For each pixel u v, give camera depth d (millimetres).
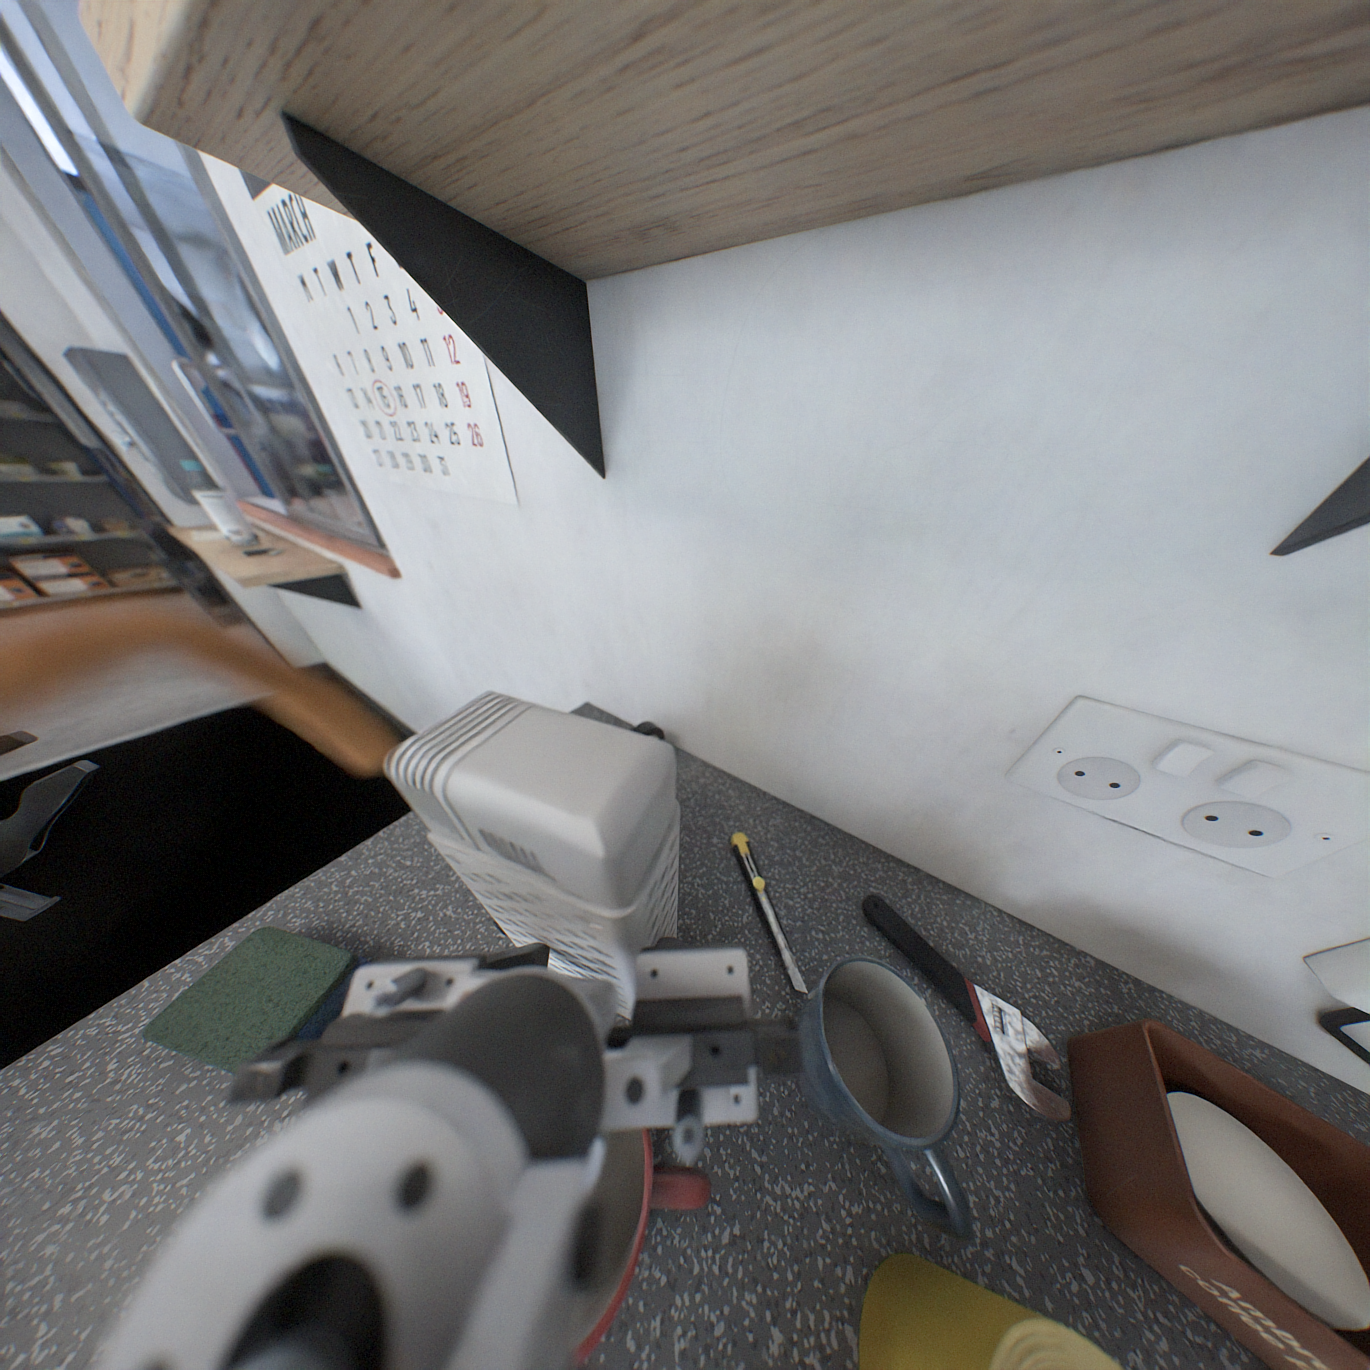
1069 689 224
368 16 106
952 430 196
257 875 1115
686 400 264
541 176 163
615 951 141
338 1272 52
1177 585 179
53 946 934
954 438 197
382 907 303
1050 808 267
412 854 344
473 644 721
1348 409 135
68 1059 221
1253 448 150
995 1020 258
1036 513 194
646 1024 110
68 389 1217
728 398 248
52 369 1186
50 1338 154
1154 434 161
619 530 361
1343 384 133
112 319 1007
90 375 1052
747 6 98
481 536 506
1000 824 295
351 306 412
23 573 2368
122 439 1141
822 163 145
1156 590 184
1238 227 130
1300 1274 158
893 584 249
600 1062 91
